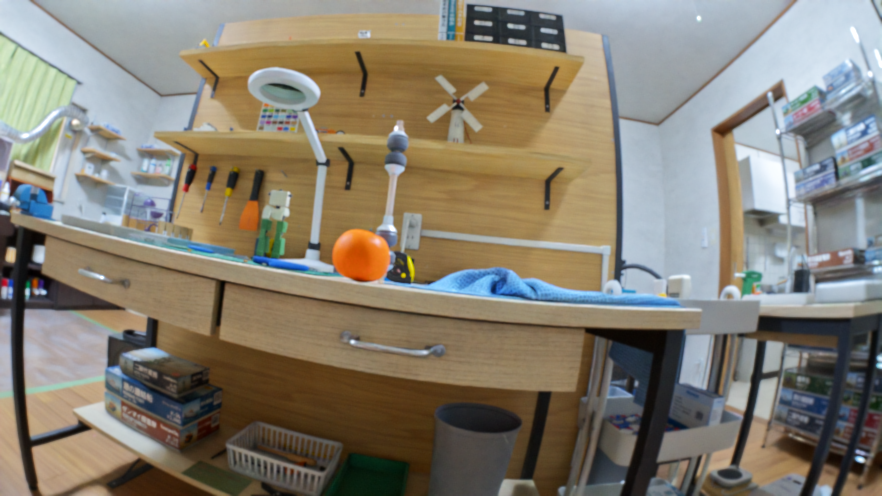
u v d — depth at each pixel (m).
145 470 0.805
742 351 2.096
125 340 1.215
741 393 1.713
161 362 0.850
